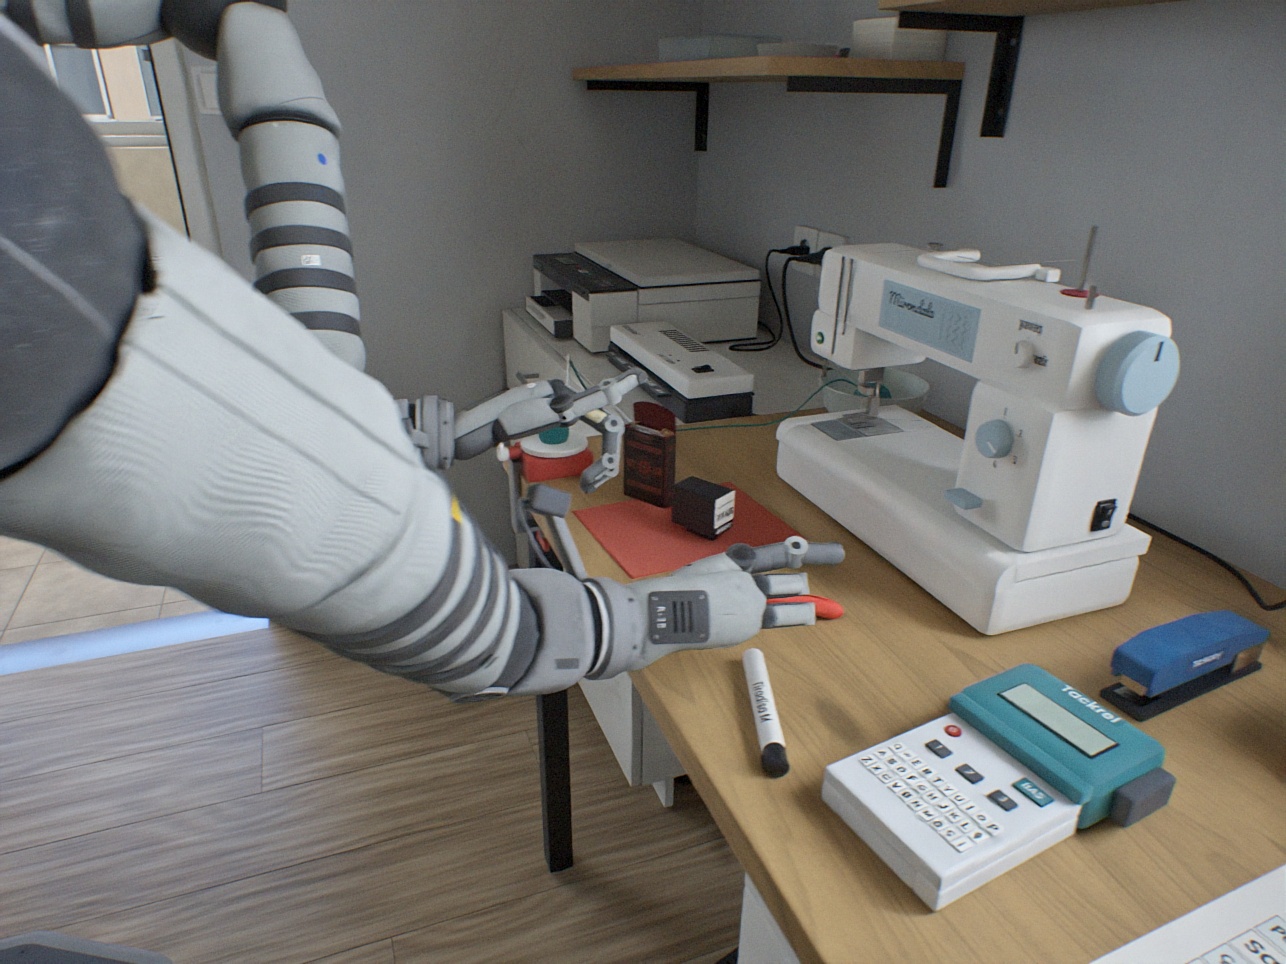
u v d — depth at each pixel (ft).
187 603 7.013
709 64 3.951
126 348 0.585
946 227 4.061
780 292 5.579
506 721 5.748
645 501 3.173
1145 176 3.077
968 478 2.457
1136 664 2.072
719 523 2.835
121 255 0.575
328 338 2.242
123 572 0.714
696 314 5.299
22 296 0.497
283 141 2.244
